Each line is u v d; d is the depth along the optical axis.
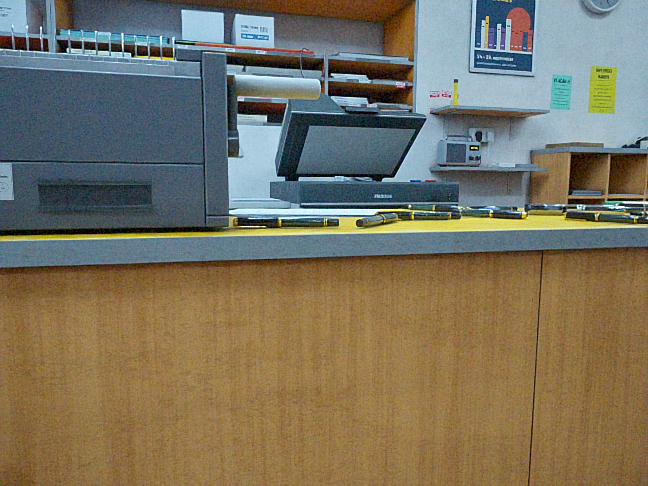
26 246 0.534
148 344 0.591
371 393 0.673
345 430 0.670
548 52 3.248
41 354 0.562
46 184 0.577
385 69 3.148
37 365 0.562
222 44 2.739
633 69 3.431
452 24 3.056
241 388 0.626
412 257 0.665
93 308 0.570
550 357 0.742
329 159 2.586
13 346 0.554
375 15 3.293
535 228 0.713
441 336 0.691
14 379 0.558
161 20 3.080
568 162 2.996
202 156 0.620
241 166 2.833
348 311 0.651
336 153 2.552
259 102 2.842
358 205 2.169
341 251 0.626
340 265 0.640
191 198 0.622
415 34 3.003
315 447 0.662
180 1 3.059
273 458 0.648
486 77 3.156
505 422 0.735
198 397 0.614
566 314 0.740
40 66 0.576
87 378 0.578
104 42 2.580
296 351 0.639
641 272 0.767
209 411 0.619
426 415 0.699
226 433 0.628
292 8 3.170
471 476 0.731
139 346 0.588
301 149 2.487
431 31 3.027
